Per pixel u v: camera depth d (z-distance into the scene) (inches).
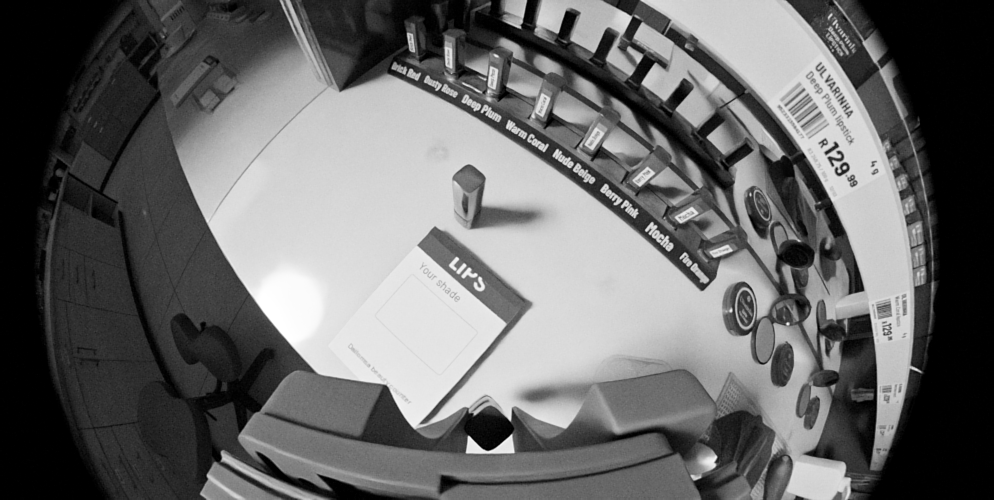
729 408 8.56
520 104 10.40
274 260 8.81
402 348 8.16
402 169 10.10
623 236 10.19
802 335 10.03
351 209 9.55
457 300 8.67
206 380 33.83
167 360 32.42
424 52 10.47
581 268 9.72
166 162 44.17
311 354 8.17
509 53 8.35
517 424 4.13
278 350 38.14
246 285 8.43
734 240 7.57
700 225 10.78
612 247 10.03
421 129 10.62
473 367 8.61
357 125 10.49
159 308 34.98
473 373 8.56
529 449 3.05
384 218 9.57
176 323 22.44
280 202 9.38
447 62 9.84
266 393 35.78
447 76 10.55
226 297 38.90
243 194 9.31
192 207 42.16
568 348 8.99
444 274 8.83
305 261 8.93
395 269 8.73
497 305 8.73
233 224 8.94
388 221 9.56
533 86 11.78
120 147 40.12
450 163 10.31
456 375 8.10
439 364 8.14
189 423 15.49
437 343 8.29
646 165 8.32
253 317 38.86
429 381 7.98
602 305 9.45
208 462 14.63
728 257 10.56
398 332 8.27
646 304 9.60
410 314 8.44
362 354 7.98
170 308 35.73
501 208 10.01
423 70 10.62
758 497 6.93
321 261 8.99
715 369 9.14
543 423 3.43
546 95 8.64
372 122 10.57
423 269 8.81
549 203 10.23
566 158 10.14
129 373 18.22
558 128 10.25
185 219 41.24
